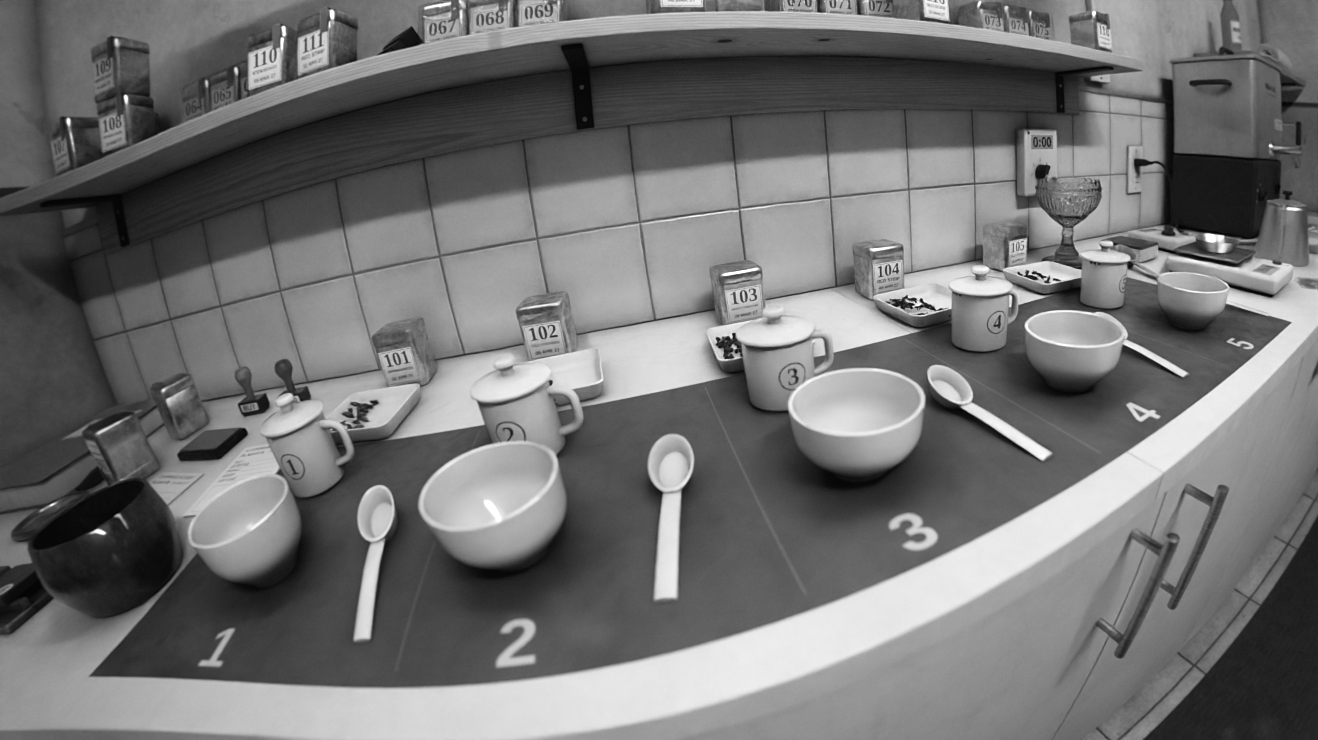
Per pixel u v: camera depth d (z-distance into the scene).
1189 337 0.486
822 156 0.757
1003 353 0.511
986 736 0.354
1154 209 1.158
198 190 0.348
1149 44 1.048
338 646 0.145
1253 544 0.719
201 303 0.378
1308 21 1.153
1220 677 0.655
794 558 0.260
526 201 0.599
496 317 0.611
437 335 0.578
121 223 0.266
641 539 0.276
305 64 0.329
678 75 0.639
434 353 0.580
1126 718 0.658
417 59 0.381
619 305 0.682
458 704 0.141
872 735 0.263
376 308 0.531
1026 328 0.429
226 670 0.092
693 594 0.233
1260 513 0.643
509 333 0.623
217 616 0.118
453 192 0.553
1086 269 0.617
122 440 0.174
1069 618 0.331
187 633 0.095
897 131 0.799
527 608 0.212
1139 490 0.273
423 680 0.147
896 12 0.647
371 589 0.189
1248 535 0.644
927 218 0.859
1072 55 0.720
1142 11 1.017
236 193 0.387
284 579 0.173
